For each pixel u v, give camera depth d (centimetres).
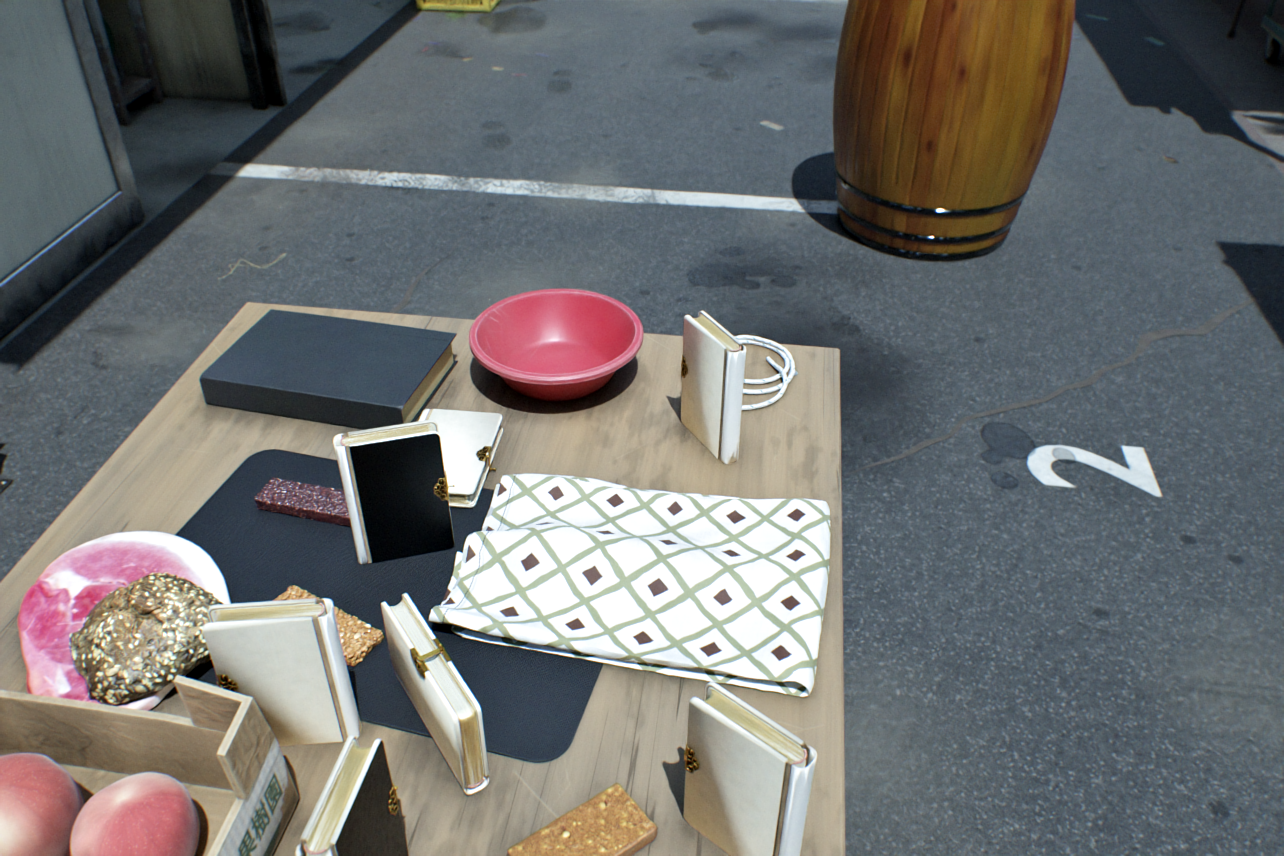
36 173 278.4
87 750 72.2
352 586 88.8
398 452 85.2
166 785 66.0
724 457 102.1
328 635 70.1
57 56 282.3
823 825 71.2
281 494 96.4
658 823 71.3
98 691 76.4
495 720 77.9
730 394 97.8
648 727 77.6
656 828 69.9
